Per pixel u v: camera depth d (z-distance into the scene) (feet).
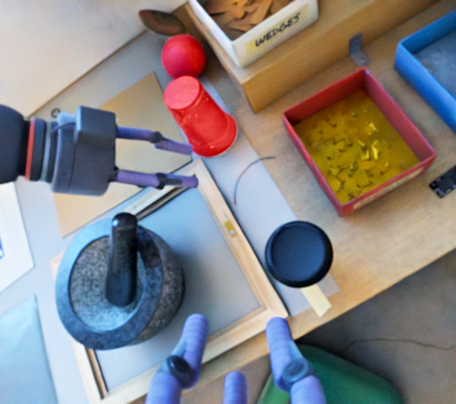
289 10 1.231
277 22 1.254
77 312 1.214
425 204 1.243
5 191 1.977
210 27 1.407
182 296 1.418
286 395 3.282
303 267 0.981
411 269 1.194
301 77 1.508
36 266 1.737
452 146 1.271
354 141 1.379
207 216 1.509
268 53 1.371
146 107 1.806
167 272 1.171
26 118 2.135
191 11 1.592
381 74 1.453
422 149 1.210
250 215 1.448
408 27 1.480
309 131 1.456
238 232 1.397
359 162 1.347
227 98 1.668
